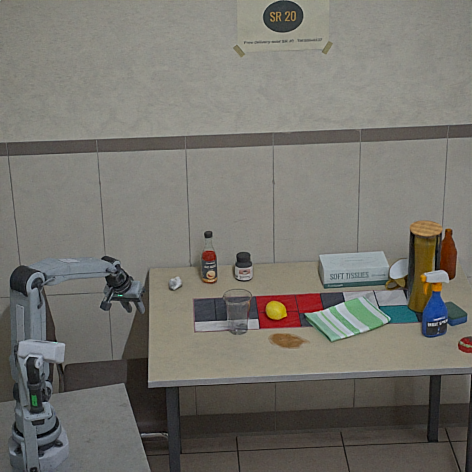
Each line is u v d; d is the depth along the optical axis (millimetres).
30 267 3520
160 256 4591
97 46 4229
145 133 4375
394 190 4521
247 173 4462
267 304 4244
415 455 4823
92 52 4238
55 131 4355
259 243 4588
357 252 4625
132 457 3711
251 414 4917
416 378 4881
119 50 4239
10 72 4255
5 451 3753
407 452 4840
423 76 4336
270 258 4618
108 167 4425
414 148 4453
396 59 4304
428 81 4345
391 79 4334
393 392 4905
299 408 4916
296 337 4156
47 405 3070
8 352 4736
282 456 4831
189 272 4560
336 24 4238
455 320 4191
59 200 4471
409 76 4333
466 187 4531
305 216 4549
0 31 4191
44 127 4347
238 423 4932
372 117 4393
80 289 4634
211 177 4462
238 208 4521
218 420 4921
